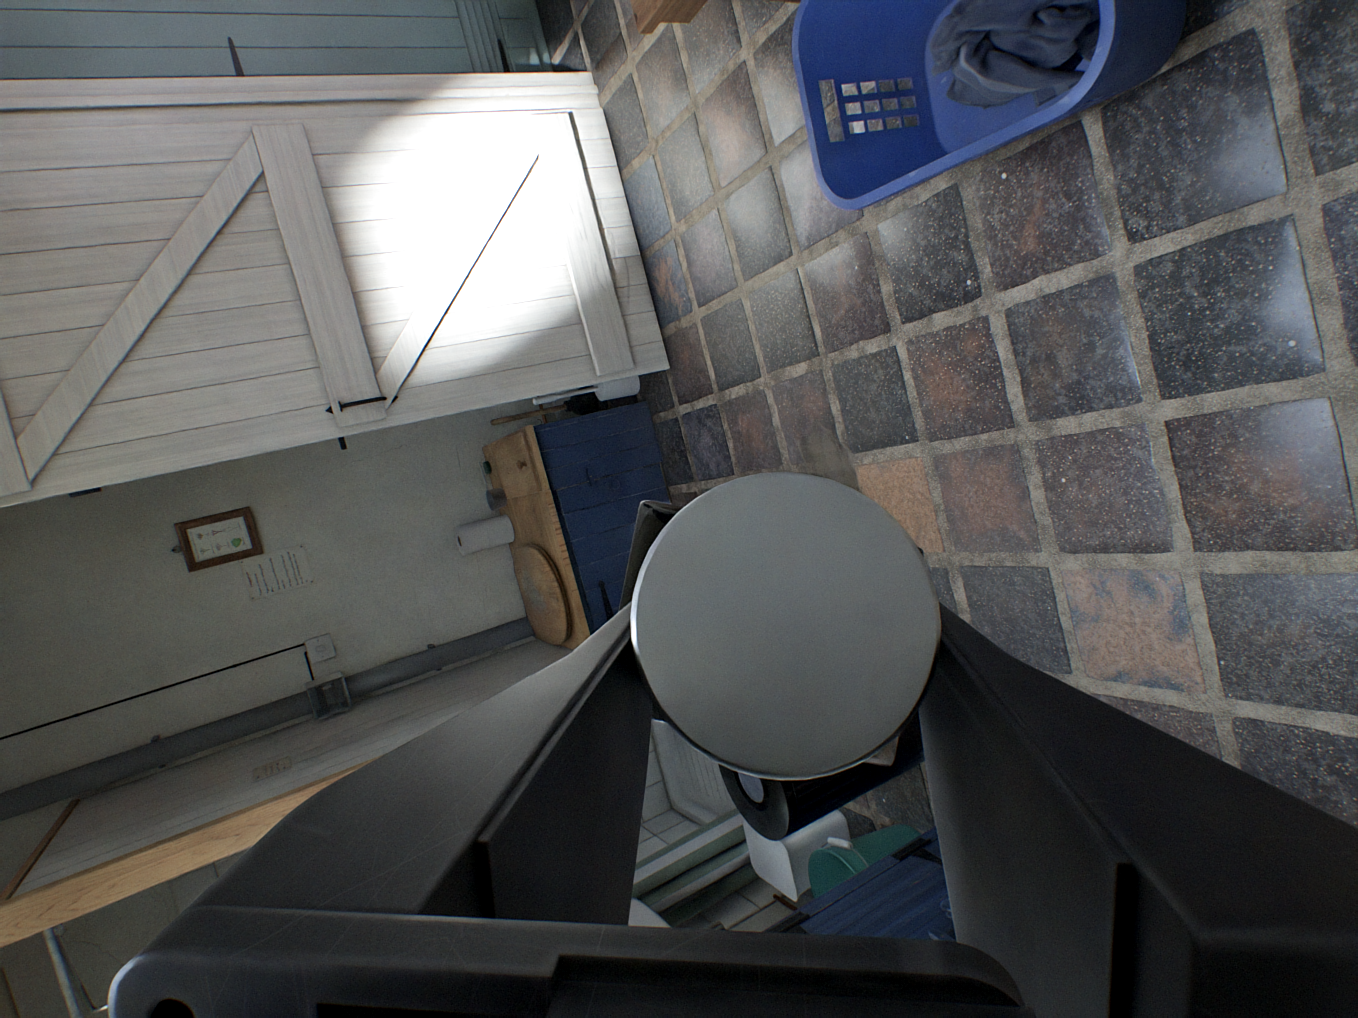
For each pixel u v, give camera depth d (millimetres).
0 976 2402
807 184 1910
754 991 50
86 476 1935
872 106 1687
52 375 1916
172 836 1931
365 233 2256
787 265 2049
